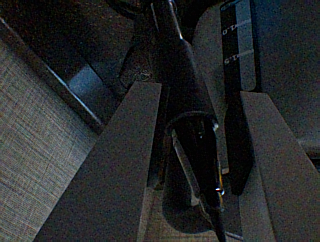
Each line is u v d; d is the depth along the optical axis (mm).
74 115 438
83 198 65
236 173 86
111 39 413
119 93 484
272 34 256
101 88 459
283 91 225
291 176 75
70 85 406
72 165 419
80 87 421
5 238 323
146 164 75
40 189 369
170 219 318
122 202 65
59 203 64
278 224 64
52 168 390
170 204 330
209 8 324
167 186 349
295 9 264
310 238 62
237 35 271
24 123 367
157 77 120
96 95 446
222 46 277
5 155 339
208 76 277
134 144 80
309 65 232
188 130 103
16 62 372
